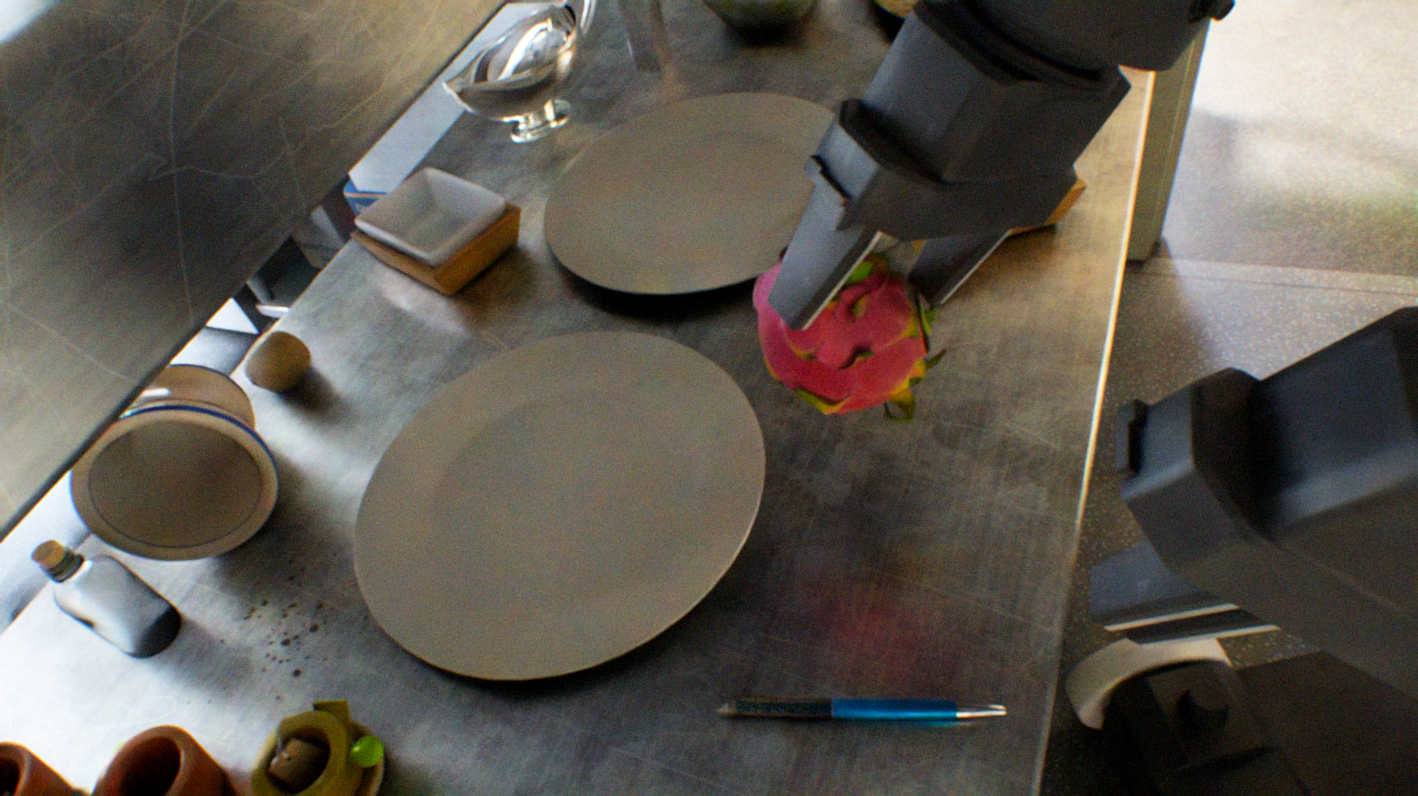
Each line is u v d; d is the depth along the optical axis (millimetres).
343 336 755
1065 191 364
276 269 2136
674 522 551
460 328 727
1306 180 1873
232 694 549
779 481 560
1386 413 196
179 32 114
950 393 574
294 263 2158
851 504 538
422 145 1437
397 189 793
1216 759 1039
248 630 578
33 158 101
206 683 558
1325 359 217
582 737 481
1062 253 632
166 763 505
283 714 532
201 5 116
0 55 97
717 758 458
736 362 634
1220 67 2176
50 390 107
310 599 583
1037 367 572
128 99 109
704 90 880
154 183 114
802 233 357
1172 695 1083
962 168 314
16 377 103
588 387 643
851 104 332
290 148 132
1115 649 1157
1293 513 209
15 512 105
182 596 609
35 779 493
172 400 572
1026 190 346
